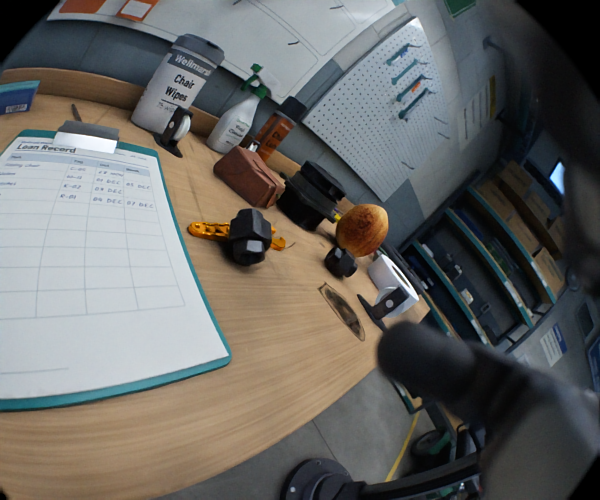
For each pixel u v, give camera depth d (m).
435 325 2.022
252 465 0.698
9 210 0.059
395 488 0.573
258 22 0.259
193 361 0.116
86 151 0.149
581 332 0.710
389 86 0.527
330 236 0.527
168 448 0.076
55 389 0.051
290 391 0.153
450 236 1.952
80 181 0.127
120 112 0.272
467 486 0.681
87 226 0.114
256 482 0.643
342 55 0.406
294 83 0.442
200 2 0.164
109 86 0.227
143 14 0.124
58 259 0.085
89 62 0.155
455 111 0.730
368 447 1.121
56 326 0.068
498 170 1.496
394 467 1.085
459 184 1.503
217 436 0.097
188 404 0.101
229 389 0.124
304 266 0.314
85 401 0.061
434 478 0.482
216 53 0.231
